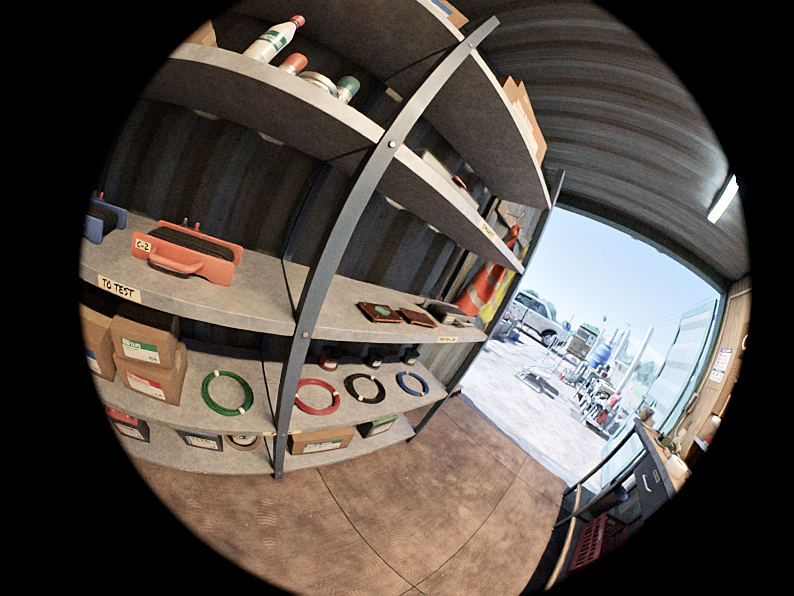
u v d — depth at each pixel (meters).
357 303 0.592
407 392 0.897
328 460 0.663
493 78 0.333
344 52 0.338
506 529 0.492
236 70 0.089
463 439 1.321
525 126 0.542
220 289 0.273
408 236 0.910
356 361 0.958
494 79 0.336
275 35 0.096
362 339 0.461
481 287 1.309
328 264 0.331
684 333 0.892
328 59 0.367
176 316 0.291
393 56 0.343
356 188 0.302
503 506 0.689
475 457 1.145
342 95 0.353
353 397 0.715
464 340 0.812
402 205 0.773
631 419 1.204
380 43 0.290
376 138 0.282
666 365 1.069
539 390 2.937
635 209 0.960
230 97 0.159
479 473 0.986
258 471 0.409
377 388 0.839
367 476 0.749
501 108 0.426
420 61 0.345
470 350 1.988
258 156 0.436
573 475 0.967
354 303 0.581
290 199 0.546
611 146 0.698
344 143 0.329
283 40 0.117
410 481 0.807
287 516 0.326
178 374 0.256
